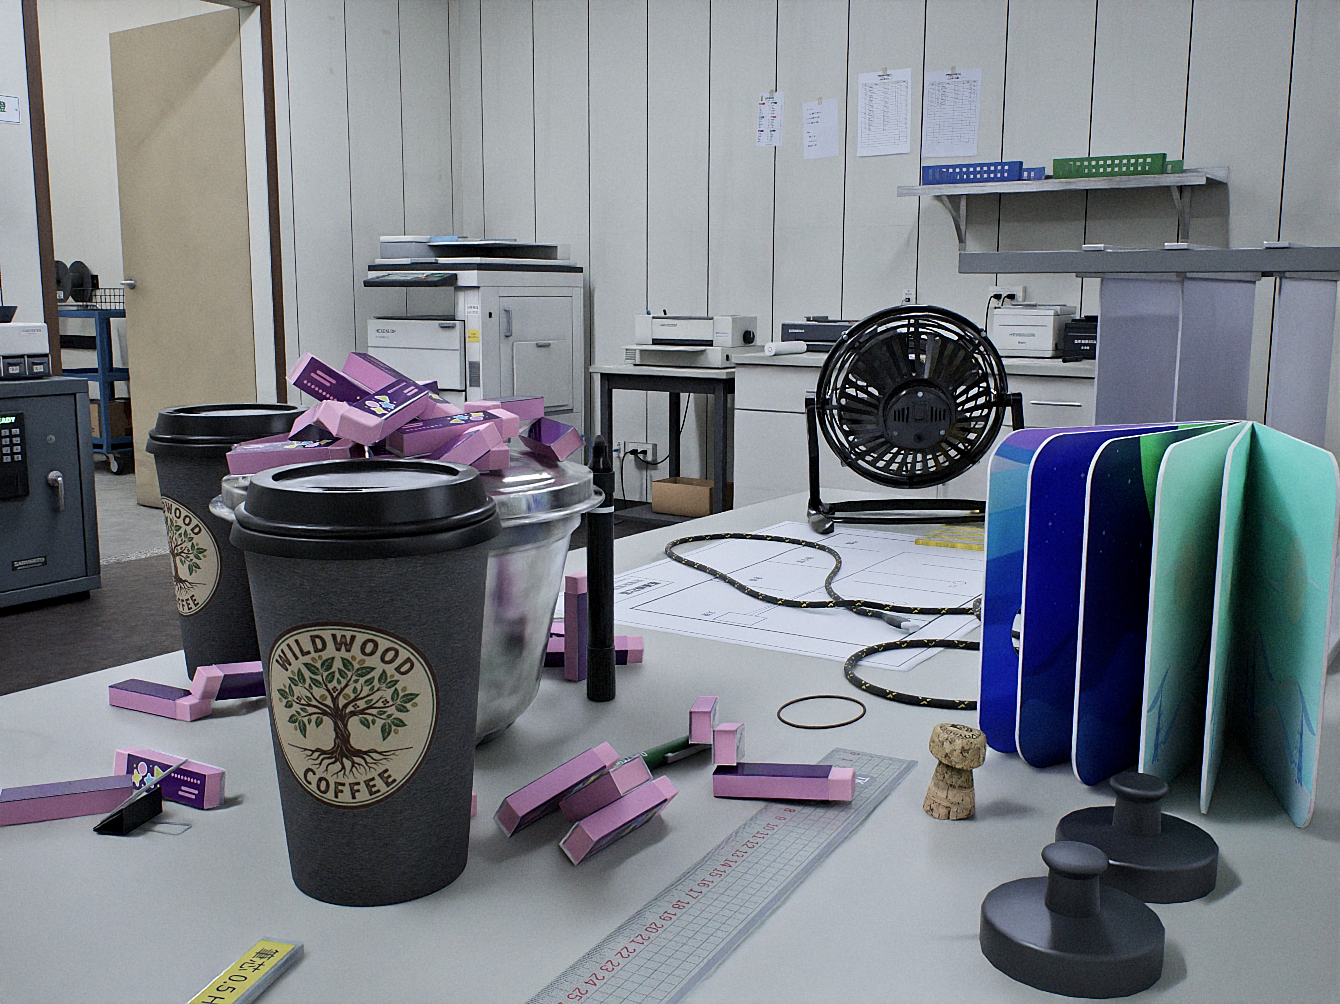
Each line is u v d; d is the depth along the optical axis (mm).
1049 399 3899
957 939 454
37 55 4286
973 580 1020
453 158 5907
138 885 493
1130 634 603
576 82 5534
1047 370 3871
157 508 5870
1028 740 609
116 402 7067
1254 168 4093
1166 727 585
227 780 599
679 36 5218
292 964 436
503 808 537
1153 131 4249
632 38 5345
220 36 5170
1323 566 526
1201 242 4209
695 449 5427
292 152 5172
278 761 480
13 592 3926
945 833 543
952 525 1240
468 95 5882
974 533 1199
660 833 542
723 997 416
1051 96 4420
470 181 5940
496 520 482
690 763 623
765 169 5074
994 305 4586
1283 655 580
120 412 7085
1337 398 4043
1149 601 550
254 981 415
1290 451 581
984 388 1229
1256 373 4165
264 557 452
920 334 1214
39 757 627
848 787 564
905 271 4799
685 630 866
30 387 3911
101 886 492
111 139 7430
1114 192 4343
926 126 4682
